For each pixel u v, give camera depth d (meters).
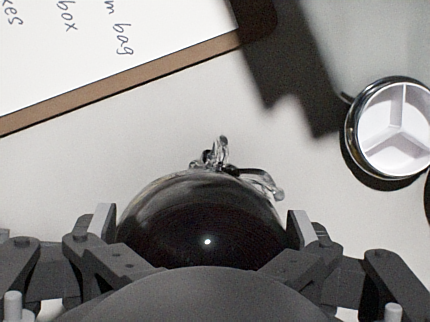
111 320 0.150
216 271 0.161
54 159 0.320
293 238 0.272
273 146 0.338
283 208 0.343
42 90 0.311
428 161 0.337
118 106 0.322
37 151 0.318
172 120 0.328
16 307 0.200
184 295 0.149
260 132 0.336
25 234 0.322
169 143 0.329
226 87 0.330
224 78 0.330
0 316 0.198
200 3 0.319
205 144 0.332
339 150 0.344
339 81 0.340
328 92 0.340
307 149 0.341
